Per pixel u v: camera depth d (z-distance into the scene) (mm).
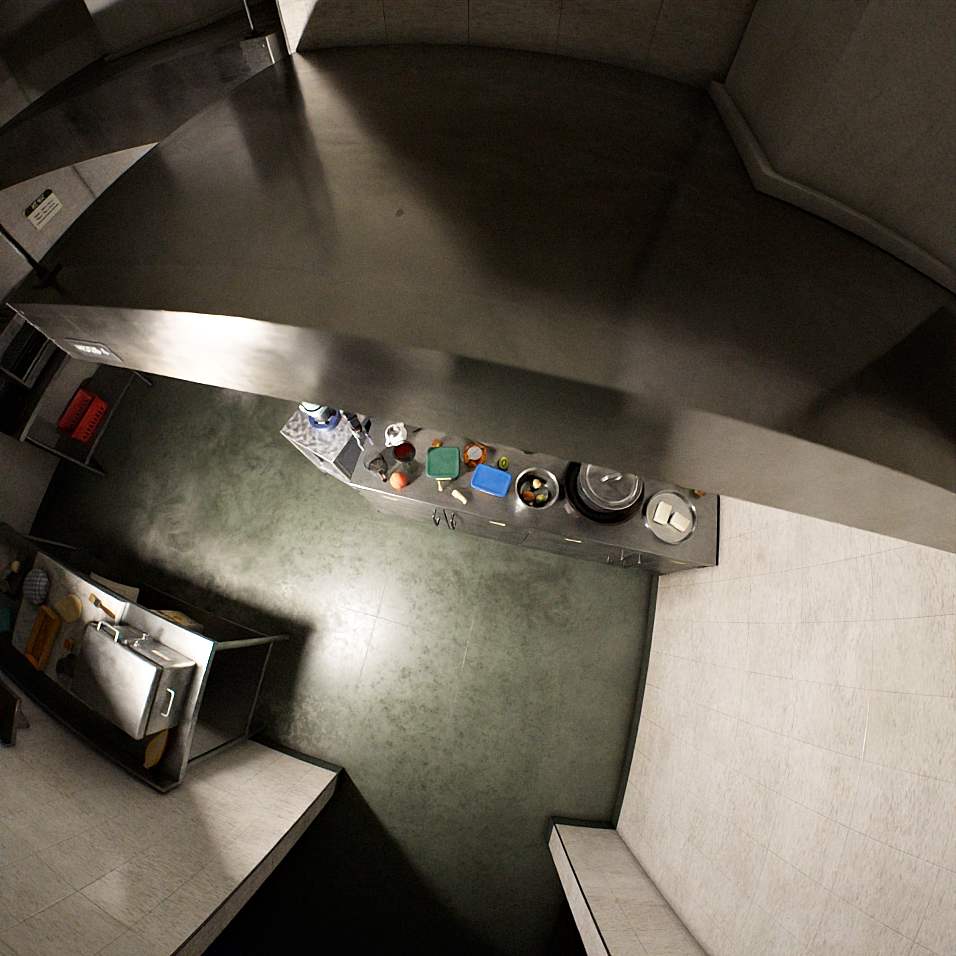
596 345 291
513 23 561
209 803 1149
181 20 762
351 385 366
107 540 2324
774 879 706
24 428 1725
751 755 1074
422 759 1957
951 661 528
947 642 555
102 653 1106
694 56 533
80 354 439
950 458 270
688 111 515
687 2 436
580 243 338
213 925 612
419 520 2283
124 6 635
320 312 297
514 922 1564
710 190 399
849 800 634
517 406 334
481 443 1844
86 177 1870
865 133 289
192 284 312
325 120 445
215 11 815
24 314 343
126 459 2571
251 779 1460
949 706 489
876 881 426
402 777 1911
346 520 2473
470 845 1767
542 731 2038
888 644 724
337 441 1954
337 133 425
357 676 2120
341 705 2051
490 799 1880
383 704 2067
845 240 394
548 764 1964
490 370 292
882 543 837
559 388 293
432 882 1663
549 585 2362
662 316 307
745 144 435
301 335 300
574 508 1705
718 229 365
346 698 2068
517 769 1951
